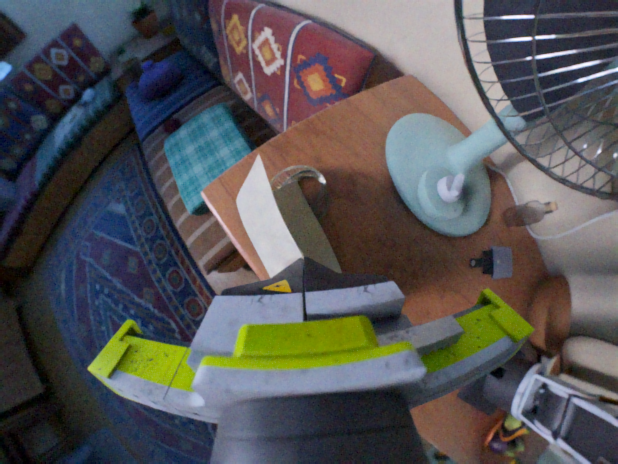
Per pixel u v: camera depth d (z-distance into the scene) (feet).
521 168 0.711
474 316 0.189
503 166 0.826
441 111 0.883
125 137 3.531
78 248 2.907
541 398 0.324
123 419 2.206
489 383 0.546
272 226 0.484
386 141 0.783
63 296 2.605
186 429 2.447
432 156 0.685
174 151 1.829
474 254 0.738
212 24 1.265
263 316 0.200
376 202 0.740
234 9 0.953
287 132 0.769
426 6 0.498
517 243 0.778
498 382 0.502
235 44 1.326
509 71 0.217
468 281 0.714
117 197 3.247
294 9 1.062
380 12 0.701
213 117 1.930
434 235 0.736
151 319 2.895
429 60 0.768
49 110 1.747
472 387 0.571
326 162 0.754
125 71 1.853
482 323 0.174
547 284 0.590
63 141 2.023
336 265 0.682
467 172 0.646
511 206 0.817
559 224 0.603
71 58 1.463
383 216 0.732
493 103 0.641
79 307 2.648
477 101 0.719
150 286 3.013
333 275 0.298
